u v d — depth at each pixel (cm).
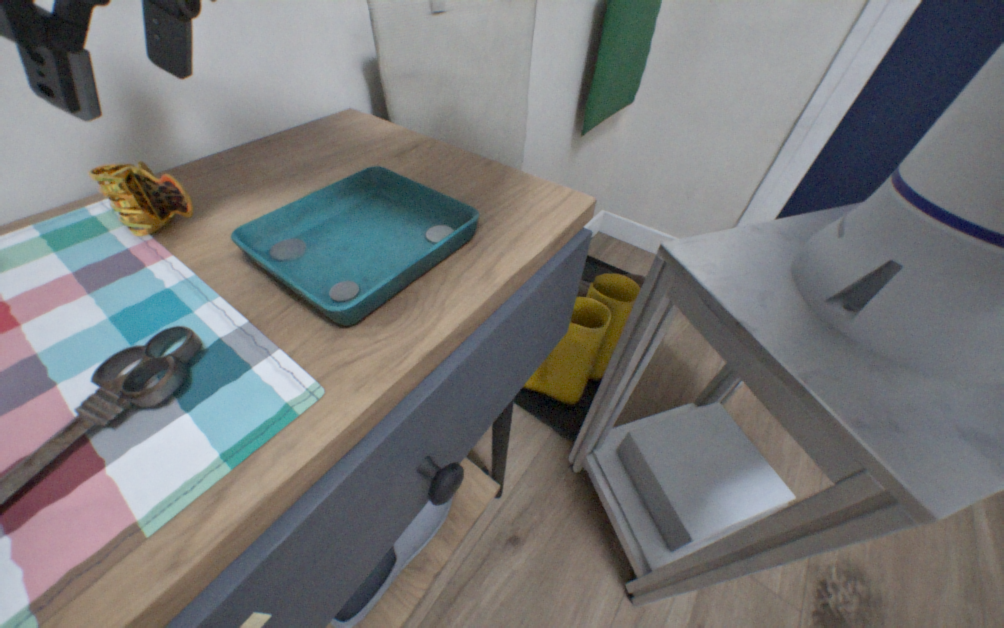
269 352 20.6
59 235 27.4
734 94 110.4
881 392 31.0
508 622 74.2
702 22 105.4
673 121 124.3
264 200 31.3
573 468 92.5
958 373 31.4
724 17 102.1
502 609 75.6
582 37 85.7
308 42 41.5
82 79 17.5
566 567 80.7
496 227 29.3
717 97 113.3
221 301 23.2
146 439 17.2
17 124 28.4
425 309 23.2
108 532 14.6
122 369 19.4
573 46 84.4
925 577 80.7
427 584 64.6
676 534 67.1
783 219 48.5
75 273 24.7
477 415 30.9
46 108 29.1
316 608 22.8
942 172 28.5
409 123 49.6
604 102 96.8
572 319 90.6
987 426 29.1
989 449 27.8
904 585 79.7
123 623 12.9
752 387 36.6
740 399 109.6
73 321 21.8
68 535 14.5
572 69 88.6
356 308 20.8
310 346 21.1
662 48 114.5
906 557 83.2
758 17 98.1
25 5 14.0
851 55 91.1
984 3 77.2
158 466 16.4
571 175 116.9
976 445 28.0
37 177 30.3
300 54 41.4
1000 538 86.1
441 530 70.3
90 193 33.2
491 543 83.4
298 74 42.2
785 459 97.7
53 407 18.2
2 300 22.9
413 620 74.2
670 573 58.7
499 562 81.0
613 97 99.4
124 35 30.6
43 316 22.1
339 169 35.2
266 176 34.1
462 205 27.6
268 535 16.7
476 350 24.4
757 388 36.1
